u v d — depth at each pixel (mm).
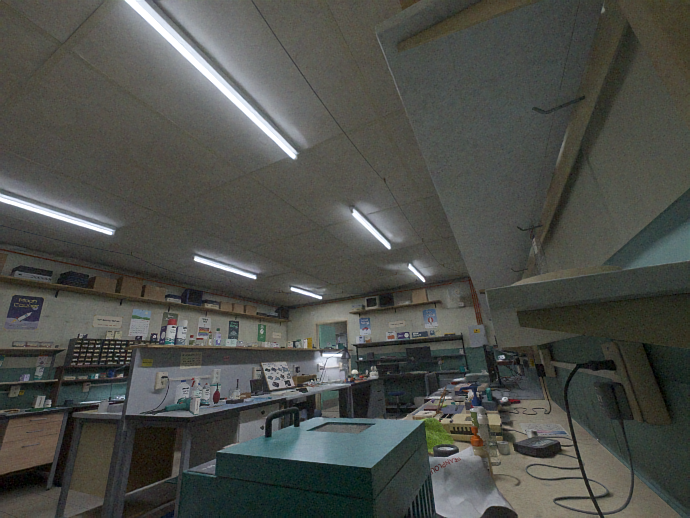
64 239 3430
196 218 3131
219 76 1586
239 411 2015
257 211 3062
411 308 6498
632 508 475
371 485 273
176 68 1573
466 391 1922
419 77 431
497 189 736
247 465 339
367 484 275
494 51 400
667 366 406
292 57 1552
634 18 264
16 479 3191
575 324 220
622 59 356
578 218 616
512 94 468
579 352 837
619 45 360
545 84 454
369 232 3719
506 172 669
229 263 4521
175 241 3652
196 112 1848
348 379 3724
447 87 449
